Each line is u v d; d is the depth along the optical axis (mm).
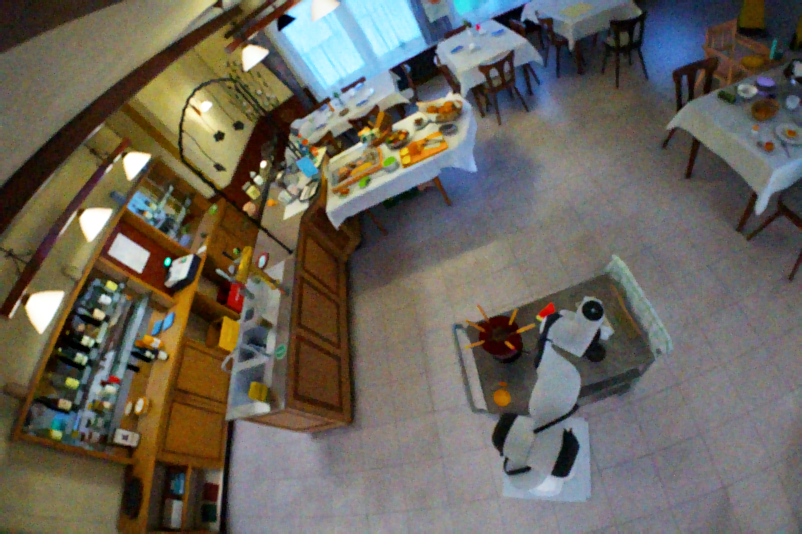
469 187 3403
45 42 502
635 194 2436
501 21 4494
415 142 2807
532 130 3437
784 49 2266
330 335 2690
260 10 3921
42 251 1519
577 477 1068
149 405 2505
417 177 2862
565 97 3489
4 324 1737
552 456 630
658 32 3368
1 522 1186
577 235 2517
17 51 420
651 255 2123
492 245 2869
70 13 276
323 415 2171
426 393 2407
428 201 3580
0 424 1469
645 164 2527
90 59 899
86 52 803
